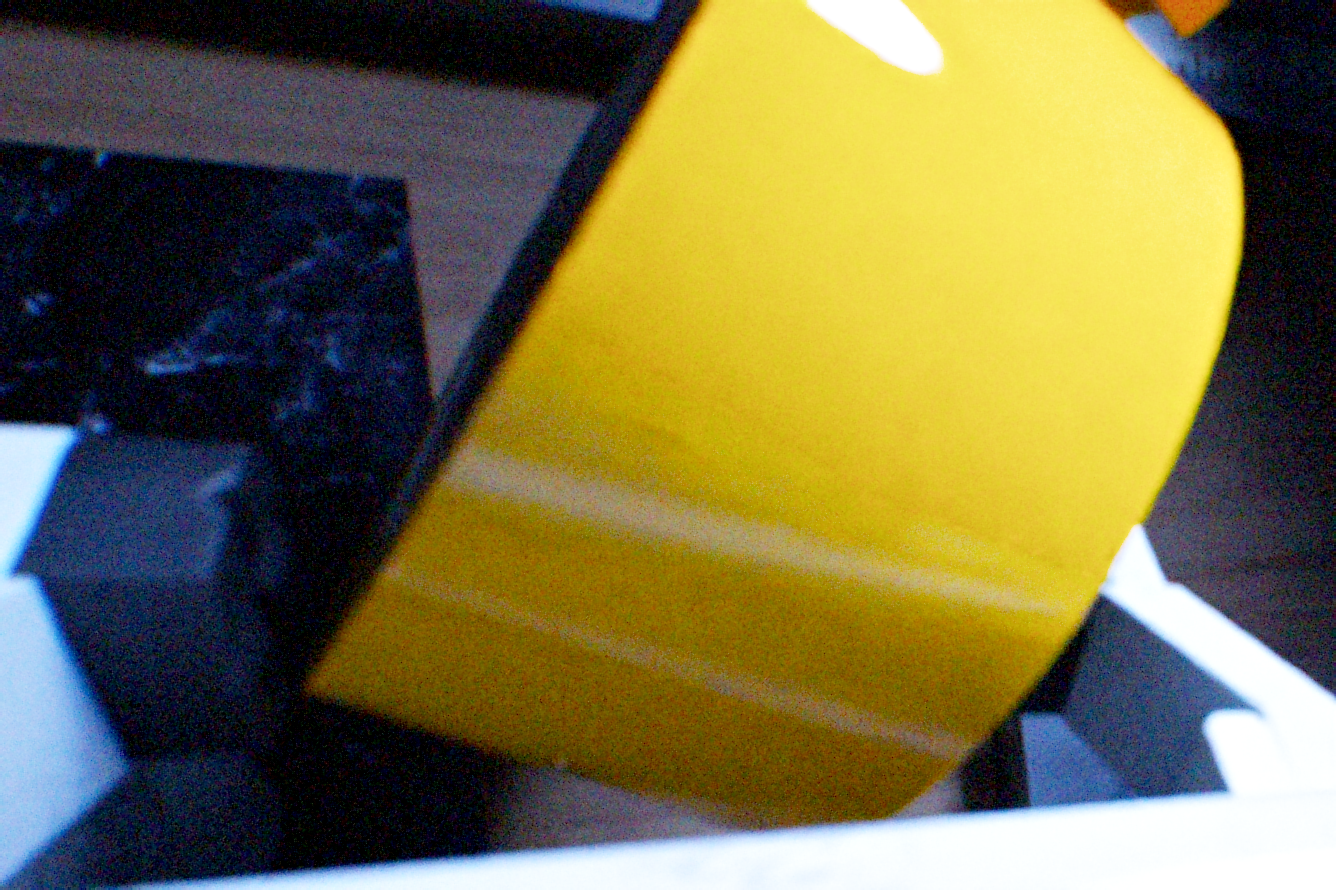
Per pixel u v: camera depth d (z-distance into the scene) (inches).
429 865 7.08
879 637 3.15
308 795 6.79
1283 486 10.06
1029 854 2.67
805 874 2.44
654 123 2.42
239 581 3.09
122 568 2.80
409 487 4.10
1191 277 3.41
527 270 4.69
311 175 6.76
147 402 6.43
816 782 3.53
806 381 2.74
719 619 2.97
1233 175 3.78
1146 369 3.28
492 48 7.22
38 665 2.79
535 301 2.65
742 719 3.24
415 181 7.04
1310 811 3.07
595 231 2.42
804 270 2.66
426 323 7.08
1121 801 8.51
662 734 3.26
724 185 2.53
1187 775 3.72
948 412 2.95
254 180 6.64
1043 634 3.35
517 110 7.29
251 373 6.64
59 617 2.80
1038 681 4.25
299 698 6.77
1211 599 9.73
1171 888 2.71
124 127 6.40
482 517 2.62
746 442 2.73
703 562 2.85
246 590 3.14
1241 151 9.72
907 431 2.91
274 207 6.68
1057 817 2.81
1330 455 10.29
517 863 2.30
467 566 2.69
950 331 2.90
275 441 6.70
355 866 6.91
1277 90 9.25
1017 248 2.99
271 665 3.32
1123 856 2.74
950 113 2.85
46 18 6.24
